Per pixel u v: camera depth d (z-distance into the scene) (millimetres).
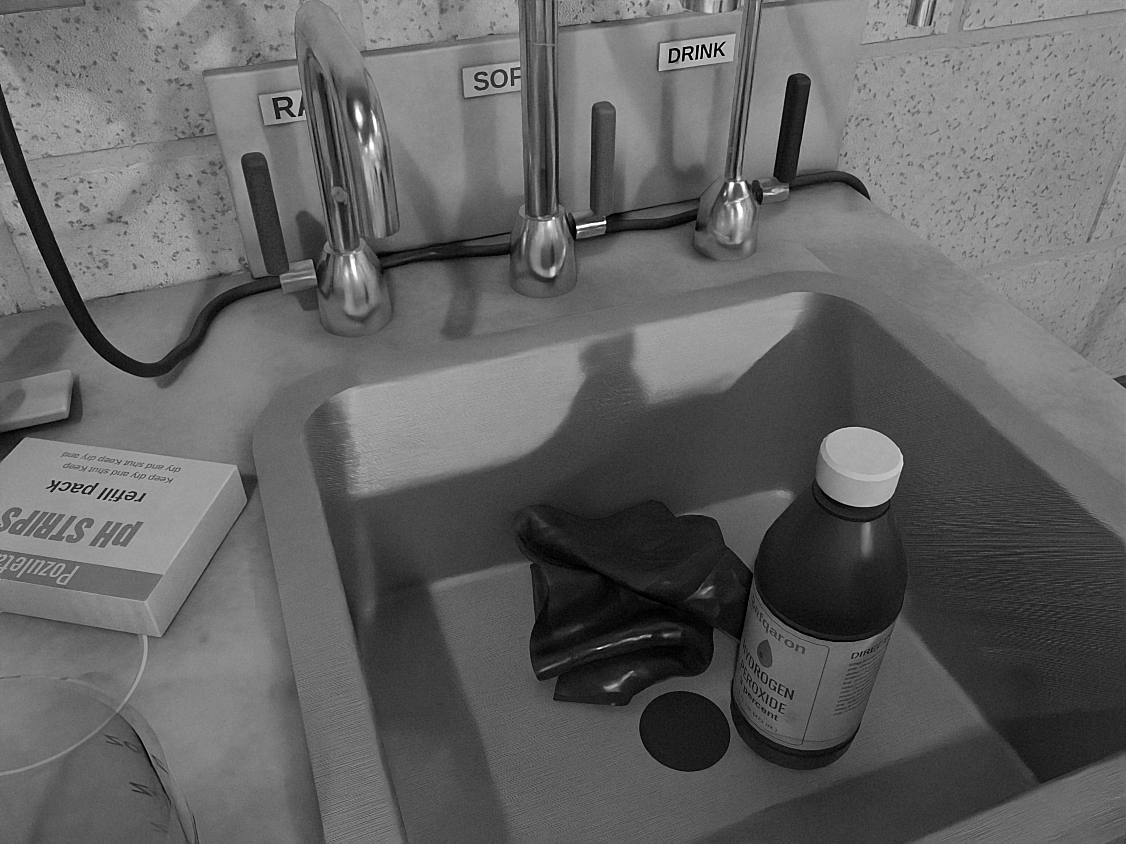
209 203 536
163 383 480
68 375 472
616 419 546
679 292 547
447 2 517
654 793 473
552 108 483
